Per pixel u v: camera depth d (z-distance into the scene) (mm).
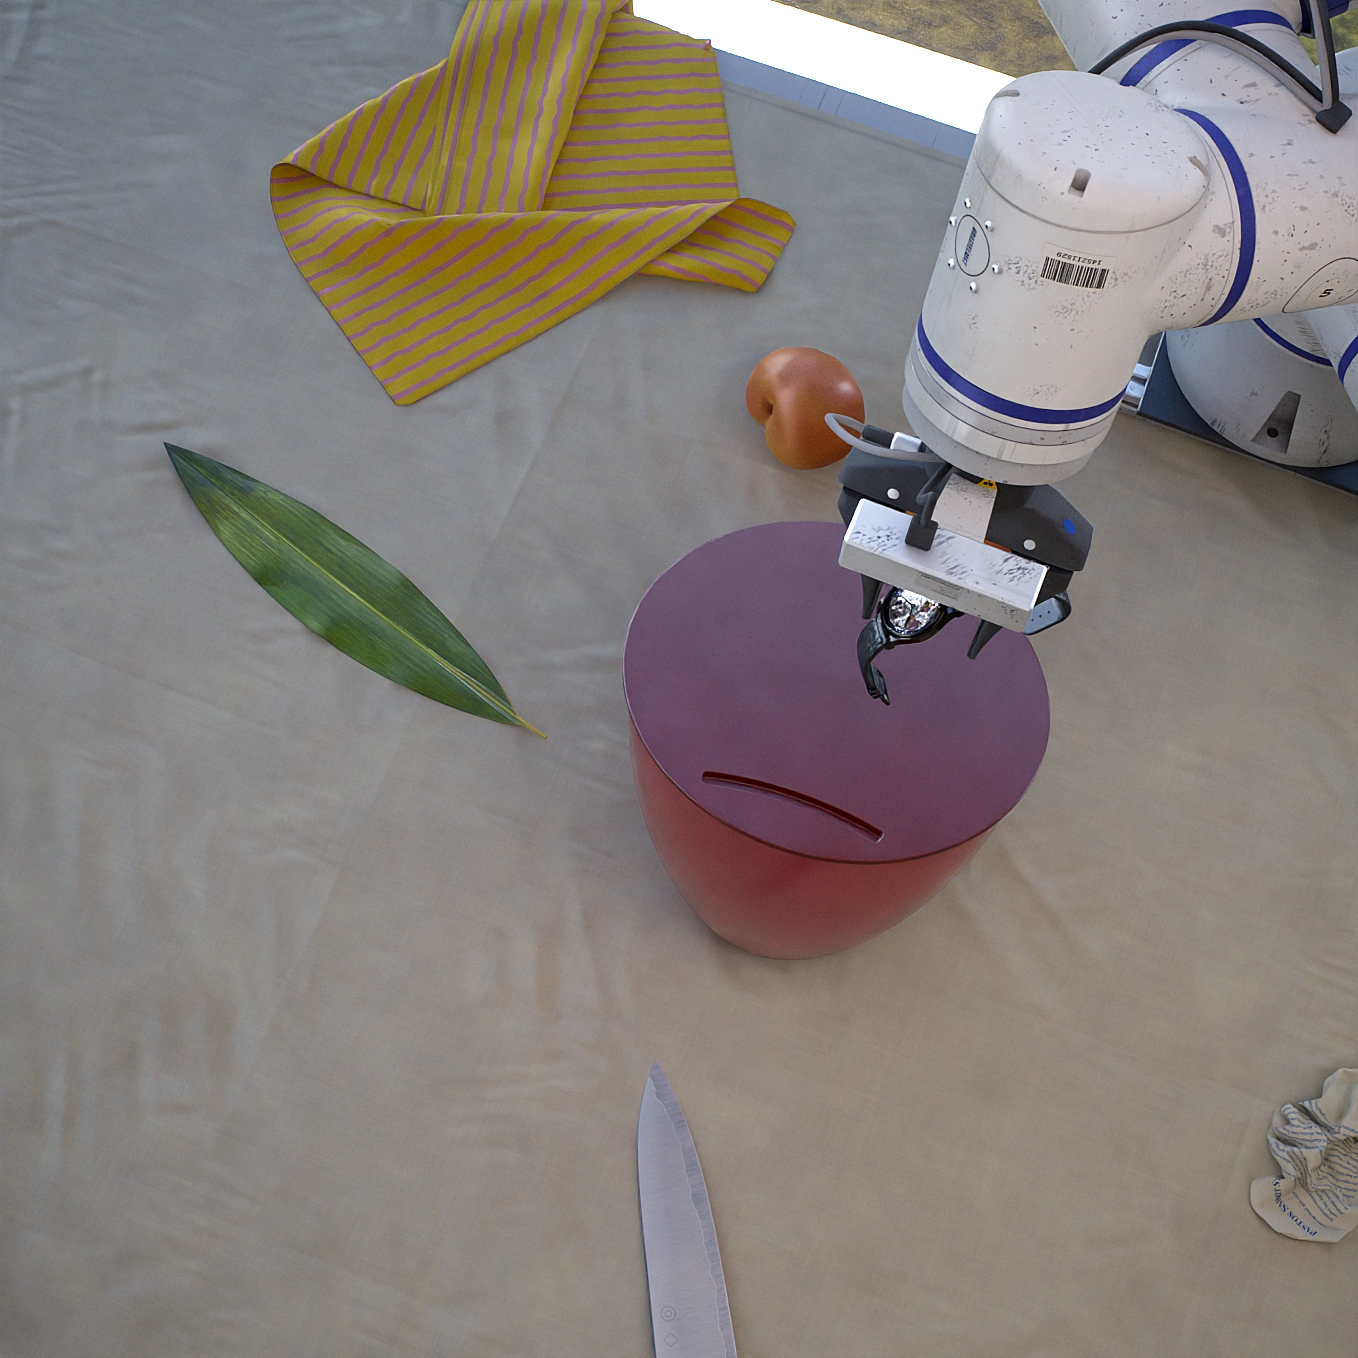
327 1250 1386
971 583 979
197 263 1666
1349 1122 1407
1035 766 1279
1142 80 984
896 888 1272
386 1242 1390
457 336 1646
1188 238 912
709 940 1477
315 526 1580
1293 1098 1448
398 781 1511
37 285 1655
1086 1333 1384
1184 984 1477
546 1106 1429
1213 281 931
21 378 1622
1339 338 1399
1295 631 1582
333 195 1688
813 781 1251
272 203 1685
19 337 1636
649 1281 1381
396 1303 1375
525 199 1685
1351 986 1480
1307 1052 1461
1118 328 927
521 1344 1369
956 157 1731
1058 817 1520
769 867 1251
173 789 1502
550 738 1528
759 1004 1461
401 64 1746
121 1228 1385
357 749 1519
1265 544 1608
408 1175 1408
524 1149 1417
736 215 1694
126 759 1509
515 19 1750
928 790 1258
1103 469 1626
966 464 991
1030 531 1049
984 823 1249
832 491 1610
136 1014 1441
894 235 1699
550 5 1757
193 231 1678
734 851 1254
